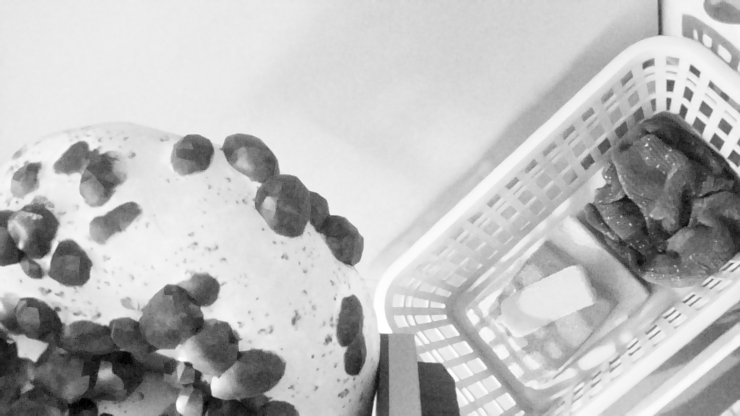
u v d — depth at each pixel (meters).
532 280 1.108
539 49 0.842
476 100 0.840
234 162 0.111
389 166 0.827
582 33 0.888
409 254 0.997
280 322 0.108
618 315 1.078
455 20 0.668
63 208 0.104
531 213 1.125
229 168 0.111
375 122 0.723
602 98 1.153
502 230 1.106
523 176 1.001
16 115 0.428
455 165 0.960
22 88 0.416
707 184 1.049
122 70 0.454
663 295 1.097
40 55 0.406
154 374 0.133
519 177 0.996
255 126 0.594
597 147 1.081
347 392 0.116
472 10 0.674
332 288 0.114
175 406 0.127
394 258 1.102
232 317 0.106
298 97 0.602
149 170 0.106
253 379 0.106
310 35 0.548
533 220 1.153
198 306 0.103
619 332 1.112
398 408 0.113
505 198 1.021
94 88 0.450
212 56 0.497
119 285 0.104
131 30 0.434
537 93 0.948
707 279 1.045
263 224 0.109
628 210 1.102
